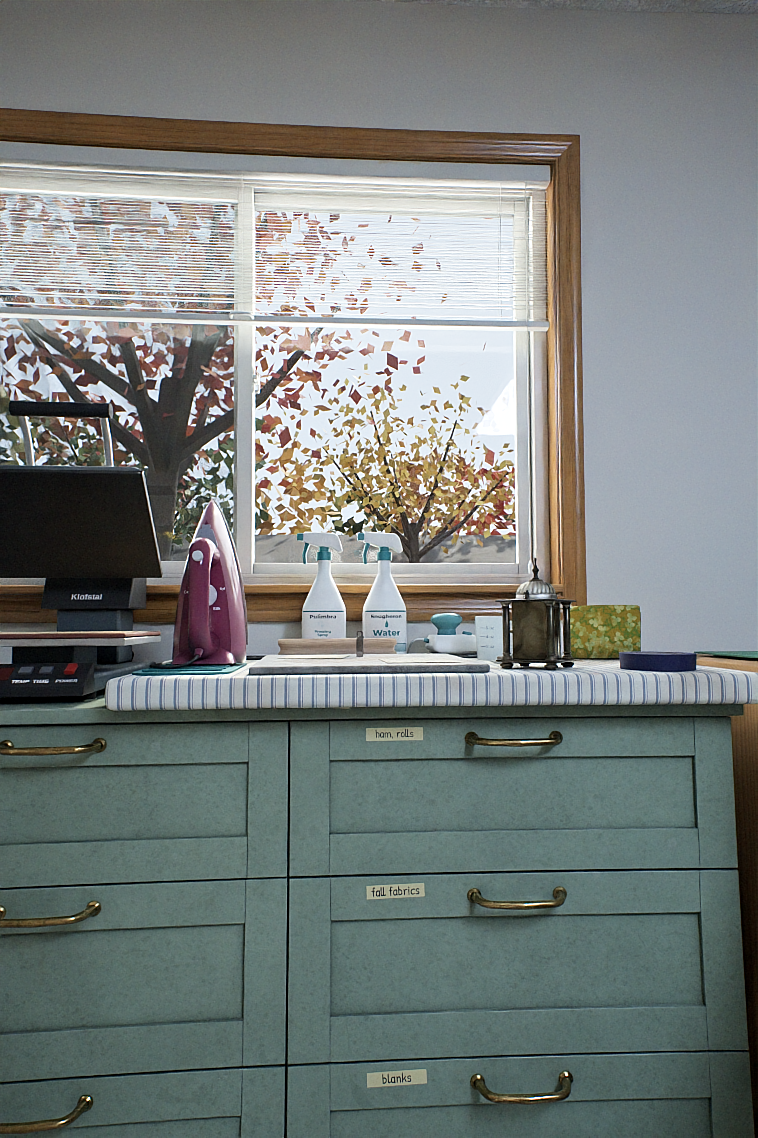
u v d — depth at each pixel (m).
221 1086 1.028
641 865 1.084
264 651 1.616
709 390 1.719
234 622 1.208
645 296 1.724
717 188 1.752
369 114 1.710
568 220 1.710
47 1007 1.028
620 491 1.690
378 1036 1.045
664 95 1.758
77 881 1.034
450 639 1.502
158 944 1.042
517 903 1.026
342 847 1.059
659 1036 1.070
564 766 1.094
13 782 1.044
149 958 1.040
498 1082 1.052
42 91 1.666
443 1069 1.048
